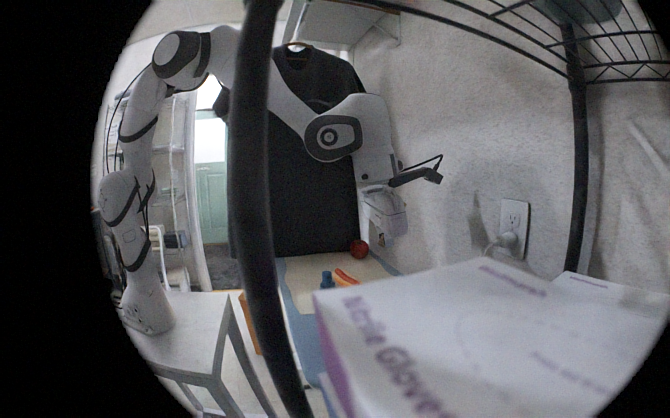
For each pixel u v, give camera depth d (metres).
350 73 0.956
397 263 0.971
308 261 0.917
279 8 0.144
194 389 0.807
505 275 0.154
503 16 0.467
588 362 0.062
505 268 0.165
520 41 0.444
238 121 0.135
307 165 0.907
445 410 0.058
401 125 0.894
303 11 0.770
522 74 0.456
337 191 0.974
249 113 0.137
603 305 0.097
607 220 0.324
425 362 0.083
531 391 0.059
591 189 0.352
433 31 0.693
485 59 0.538
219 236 3.557
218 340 0.442
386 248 1.049
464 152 0.631
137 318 0.333
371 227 1.175
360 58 1.211
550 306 0.110
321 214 0.963
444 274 0.163
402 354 0.088
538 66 0.419
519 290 0.133
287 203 0.892
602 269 0.326
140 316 0.336
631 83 0.257
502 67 0.498
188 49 0.339
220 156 3.503
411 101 0.828
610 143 0.313
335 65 0.931
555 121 0.406
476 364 0.079
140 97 0.332
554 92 0.398
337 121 0.483
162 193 1.616
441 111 0.698
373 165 0.527
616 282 0.296
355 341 0.096
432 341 0.096
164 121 1.718
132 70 1.378
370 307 0.124
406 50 0.833
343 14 0.949
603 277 0.322
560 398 0.050
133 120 0.331
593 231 0.348
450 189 0.686
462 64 0.606
